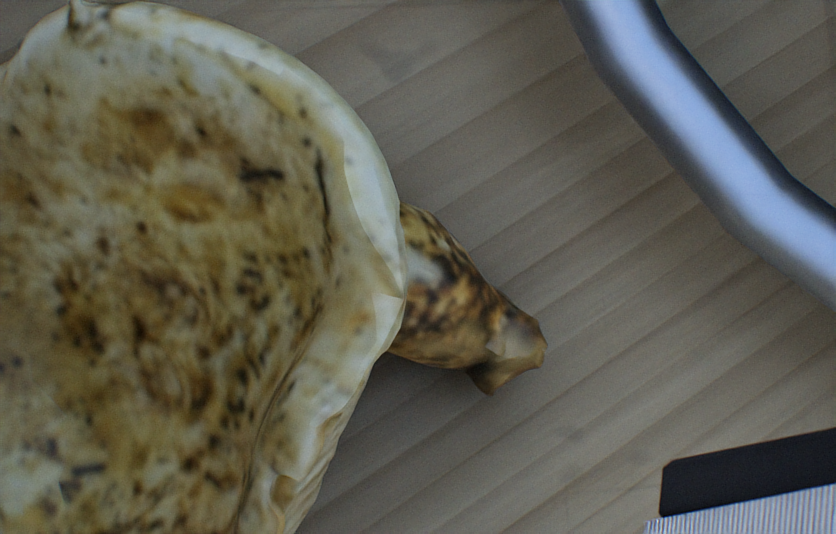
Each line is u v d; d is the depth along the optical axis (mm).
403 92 278
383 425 271
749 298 287
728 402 284
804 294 289
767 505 67
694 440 282
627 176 285
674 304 284
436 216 277
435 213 277
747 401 285
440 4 281
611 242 283
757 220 268
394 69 278
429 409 273
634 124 286
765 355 287
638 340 282
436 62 280
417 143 278
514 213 280
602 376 280
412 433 272
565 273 281
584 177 283
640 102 268
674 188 286
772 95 292
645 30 266
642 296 283
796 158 292
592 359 280
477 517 273
